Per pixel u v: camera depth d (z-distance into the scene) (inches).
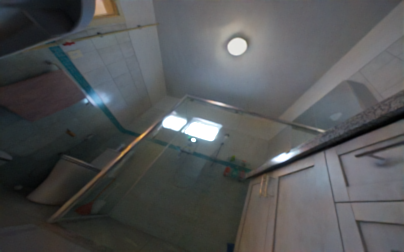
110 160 70.76
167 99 123.26
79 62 53.12
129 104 88.40
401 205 10.22
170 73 104.45
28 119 44.84
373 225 11.36
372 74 42.37
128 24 63.73
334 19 54.59
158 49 89.12
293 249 17.19
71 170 49.29
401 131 12.44
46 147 56.71
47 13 3.48
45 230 29.55
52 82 45.78
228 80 93.37
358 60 52.17
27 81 40.49
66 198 51.62
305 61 69.73
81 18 3.37
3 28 4.31
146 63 85.41
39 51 42.37
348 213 13.19
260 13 60.07
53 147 59.16
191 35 76.79
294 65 72.86
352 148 16.07
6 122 43.15
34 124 49.65
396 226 10.16
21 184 54.87
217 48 78.16
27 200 43.54
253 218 30.04
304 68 72.53
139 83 87.61
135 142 51.83
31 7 3.20
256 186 36.75
